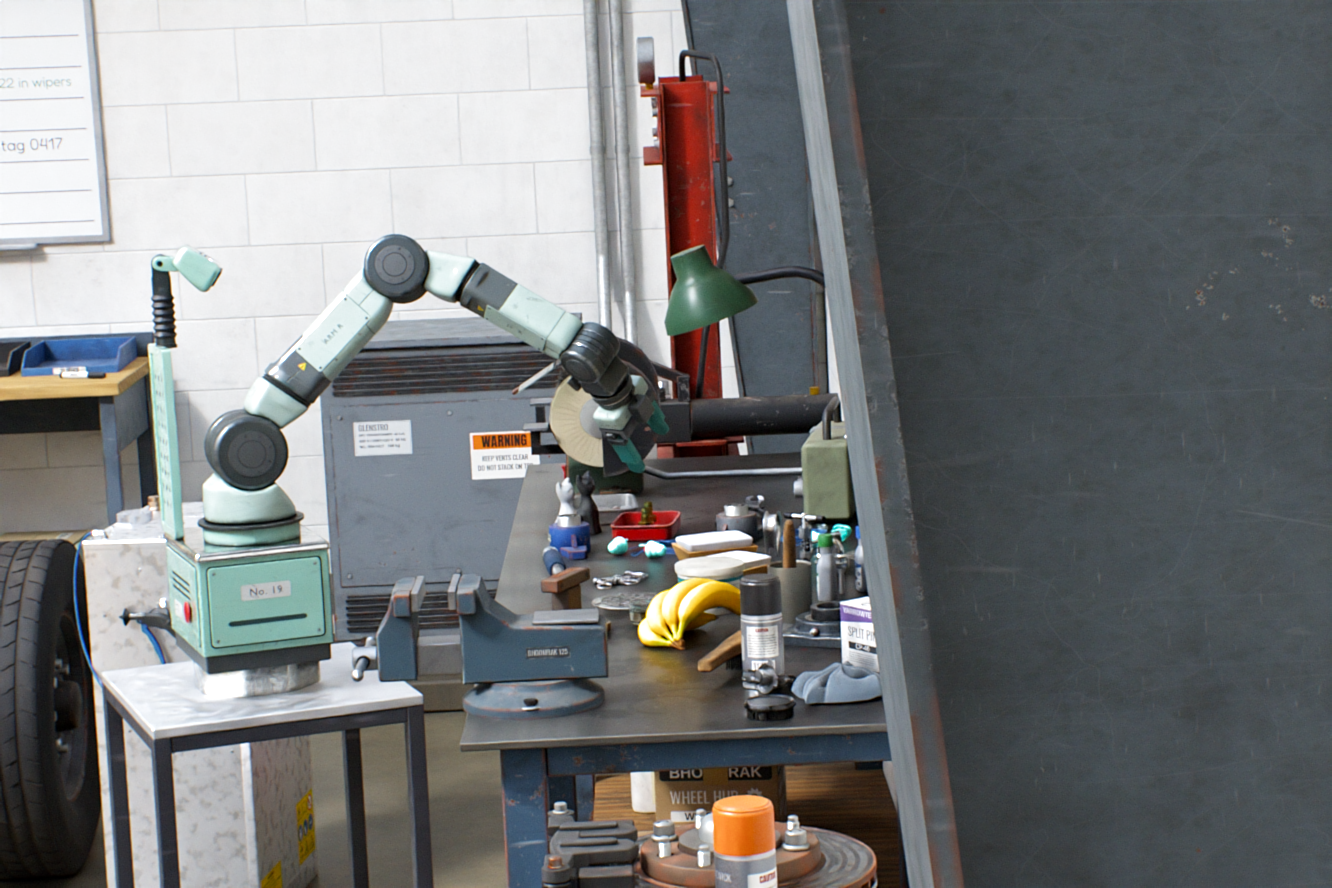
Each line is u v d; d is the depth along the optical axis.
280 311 8.471
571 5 8.355
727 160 6.394
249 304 8.467
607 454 5.738
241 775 6.015
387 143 8.404
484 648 4.053
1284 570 1.288
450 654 4.071
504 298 4.612
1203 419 1.278
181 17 8.343
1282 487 1.283
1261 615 1.291
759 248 8.376
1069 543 1.285
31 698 6.226
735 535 5.088
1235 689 1.296
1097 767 1.300
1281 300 1.271
